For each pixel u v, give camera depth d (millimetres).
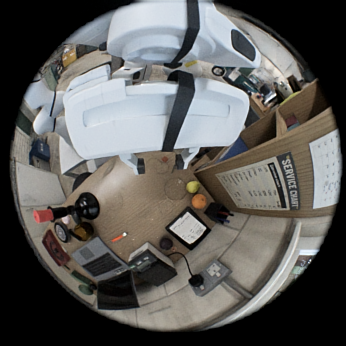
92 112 58
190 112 82
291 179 129
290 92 453
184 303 110
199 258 328
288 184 140
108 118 67
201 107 80
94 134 70
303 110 121
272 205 211
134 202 394
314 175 61
